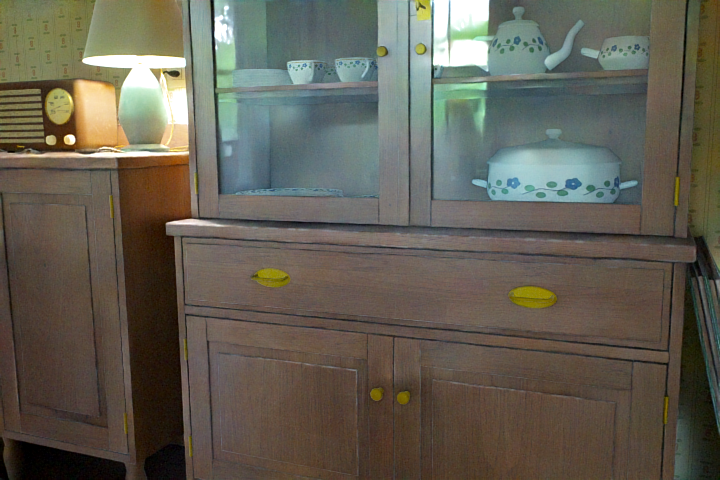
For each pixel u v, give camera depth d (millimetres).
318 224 1509
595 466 1297
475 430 1378
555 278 1270
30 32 2237
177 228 1566
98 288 1629
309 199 1522
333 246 1438
